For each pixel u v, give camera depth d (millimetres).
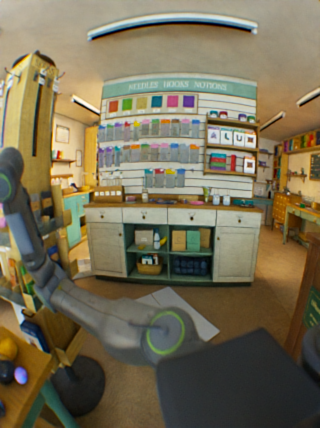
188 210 1887
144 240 2156
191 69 1782
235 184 2229
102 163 1977
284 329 1505
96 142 3455
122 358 279
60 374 799
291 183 4379
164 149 1993
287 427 115
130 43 1181
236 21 932
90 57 1201
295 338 927
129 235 2090
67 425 306
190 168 2150
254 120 1925
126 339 275
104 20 785
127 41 1141
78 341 742
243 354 207
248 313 1740
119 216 1852
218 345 222
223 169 2019
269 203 4796
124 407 795
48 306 351
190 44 1310
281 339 1394
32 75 336
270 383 165
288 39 1025
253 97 1954
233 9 834
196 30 1109
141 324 273
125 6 715
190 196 2078
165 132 1954
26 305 456
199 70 1803
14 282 476
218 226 1954
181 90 1892
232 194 2258
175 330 270
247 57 1449
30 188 489
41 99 441
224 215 1923
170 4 790
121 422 703
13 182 177
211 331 1494
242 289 2153
